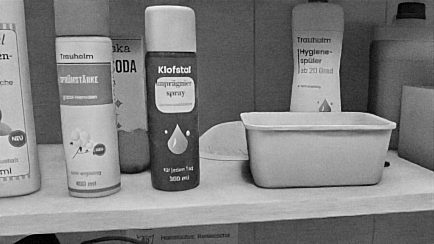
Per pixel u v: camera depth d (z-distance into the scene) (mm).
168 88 476
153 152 499
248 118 597
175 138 489
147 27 471
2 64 440
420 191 519
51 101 752
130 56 630
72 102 450
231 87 814
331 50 683
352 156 518
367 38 849
